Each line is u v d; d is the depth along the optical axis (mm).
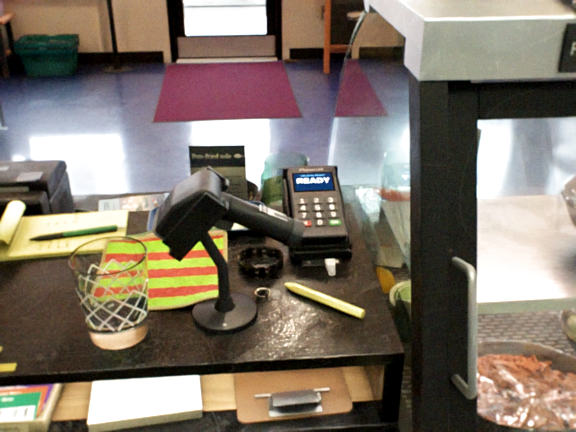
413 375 775
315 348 789
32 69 5249
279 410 848
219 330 810
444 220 715
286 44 5684
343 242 963
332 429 829
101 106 4569
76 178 3475
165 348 789
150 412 830
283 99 4694
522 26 675
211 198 729
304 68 5482
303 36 5666
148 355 777
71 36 5397
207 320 822
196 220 739
